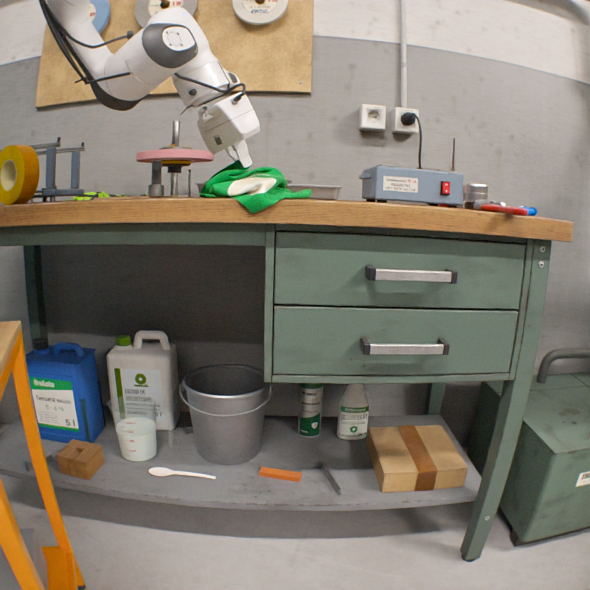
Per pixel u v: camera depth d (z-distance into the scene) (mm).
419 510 1190
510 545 992
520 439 1043
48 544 925
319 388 1223
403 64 1224
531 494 940
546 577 844
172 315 1401
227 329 1414
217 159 1301
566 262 1389
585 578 802
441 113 1280
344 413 1218
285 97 1265
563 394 1183
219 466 1081
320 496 974
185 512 1158
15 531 393
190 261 1365
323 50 1234
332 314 799
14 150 793
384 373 825
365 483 1026
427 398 1402
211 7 1175
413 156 1309
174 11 635
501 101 1270
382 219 735
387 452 1062
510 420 857
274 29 1198
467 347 819
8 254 1343
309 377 824
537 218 738
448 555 988
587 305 1425
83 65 621
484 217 737
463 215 735
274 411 1477
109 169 1297
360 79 1256
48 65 1191
